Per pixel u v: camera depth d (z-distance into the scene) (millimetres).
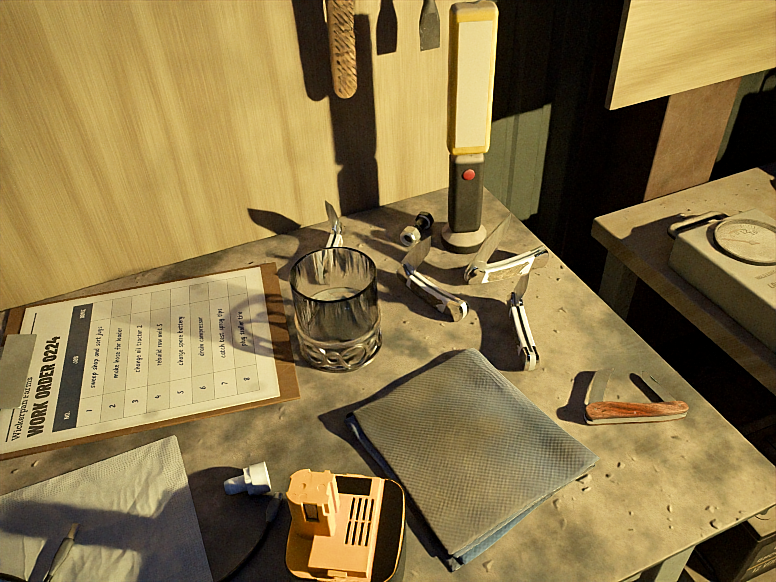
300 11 733
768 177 1237
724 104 1135
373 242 873
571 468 595
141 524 580
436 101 873
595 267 1529
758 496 577
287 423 657
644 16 932
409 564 544
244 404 674
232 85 752
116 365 720
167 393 687
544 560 542
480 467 604
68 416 670
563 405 660
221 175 813
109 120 721
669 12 945
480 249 769
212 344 738
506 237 869
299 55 762
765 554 1185
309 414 664
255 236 887
